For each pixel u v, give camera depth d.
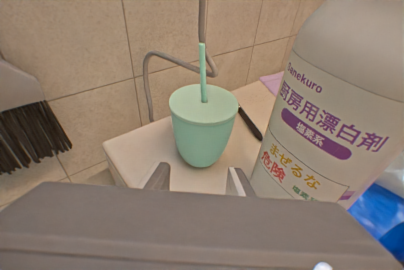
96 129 0.376
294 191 0.196
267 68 0.615
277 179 0.210
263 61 0.584
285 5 0.516
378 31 0.114
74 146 0.366
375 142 0.135
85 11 0.274
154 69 0.385
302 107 0.161
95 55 0.310
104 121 0.377
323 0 0.609
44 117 0.281
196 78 0.462
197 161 0.271
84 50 0.297
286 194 0.206
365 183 0.162
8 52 0.247
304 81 0.153
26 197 0.056
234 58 0.504
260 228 0.053
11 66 0.234
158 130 0.350
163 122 0.365
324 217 0.059
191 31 0.390
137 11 0.314
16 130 0.268
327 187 0.171
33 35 0.254
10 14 0.231
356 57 0.122
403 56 0.109
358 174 0.154
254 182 0.251
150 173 0.107
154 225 0.051
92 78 0.325
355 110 0.132
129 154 0.308
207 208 0.059
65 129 0.340
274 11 0.503
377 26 0.114
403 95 0.114
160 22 0.345
